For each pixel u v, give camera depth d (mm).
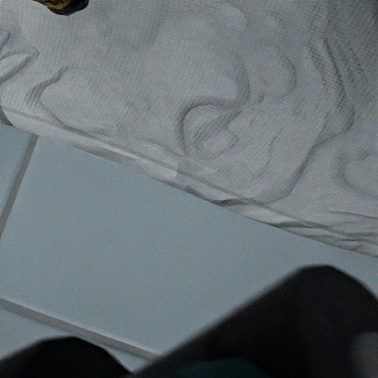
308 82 275
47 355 55
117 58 287
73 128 316
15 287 424
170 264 451
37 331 415
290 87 278
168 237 459
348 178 301
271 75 277
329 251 477
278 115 288
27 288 425
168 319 434
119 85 295
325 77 272
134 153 317
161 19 272
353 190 304
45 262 435
